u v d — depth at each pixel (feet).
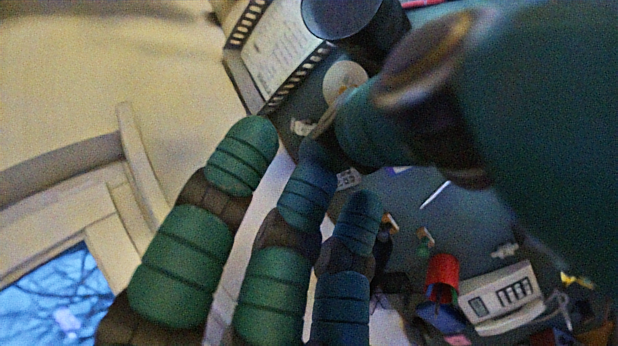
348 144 0.220
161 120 0.896
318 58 1.227
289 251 0.232
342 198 1.633
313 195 0.280
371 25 0.511
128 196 0.803
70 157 0.435
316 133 0.265
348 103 0.204
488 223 1.190
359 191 0.375
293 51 1.249
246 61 1.462
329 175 0.305
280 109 1.561
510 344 1.489
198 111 1.142
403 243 1.549
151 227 0.885
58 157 0.360
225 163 0.209
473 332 1.631
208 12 1.424
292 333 0.174
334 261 0.295
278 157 1.632
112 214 0.664
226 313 0.722
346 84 1.226
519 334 1.393
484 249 1.267
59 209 0.380
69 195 0.450
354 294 0.264
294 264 0.224
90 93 0.504
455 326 1.541
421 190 1.317
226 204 0.204
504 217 1.126
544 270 1.097
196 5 1.302
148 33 0.856
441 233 1.372
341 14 0.744
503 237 1.173
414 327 1.763
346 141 0.220
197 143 1.078
